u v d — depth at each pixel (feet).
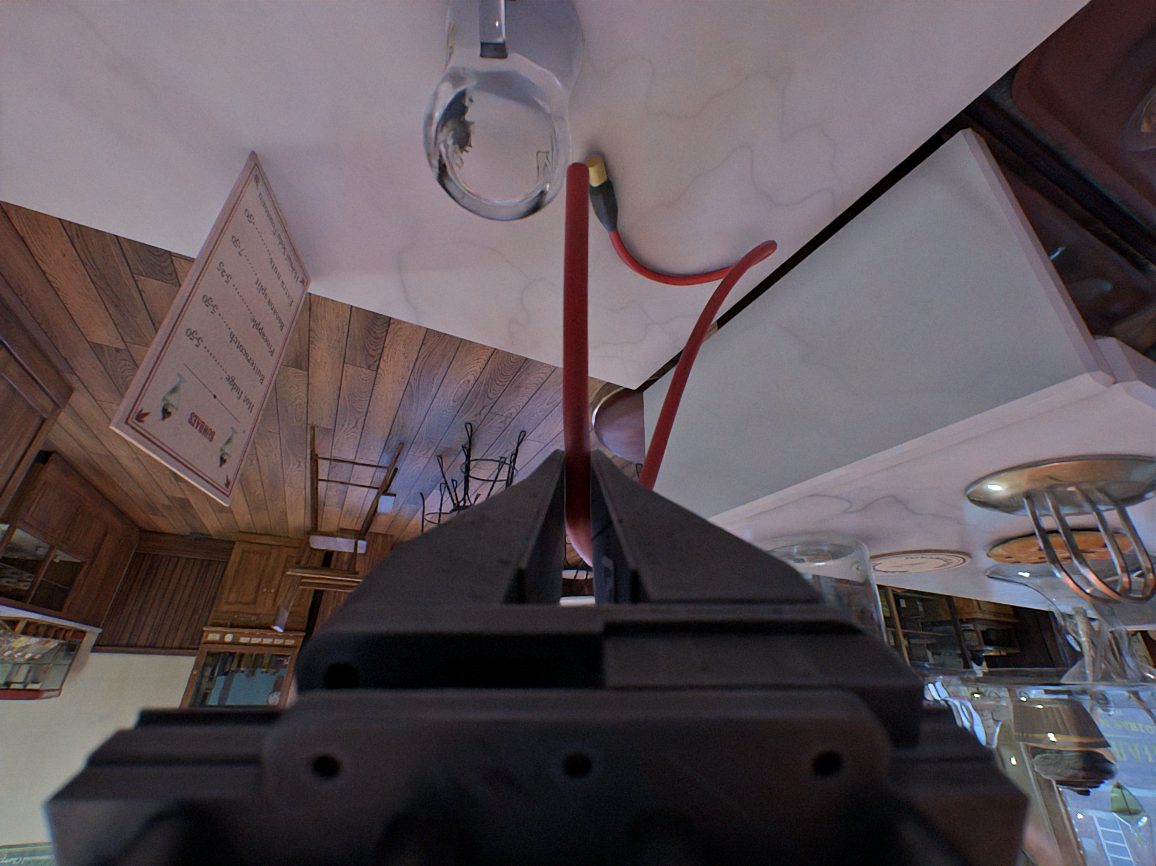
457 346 6.564
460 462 10.065
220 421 0.916
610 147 0.916
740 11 0.726
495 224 1.077
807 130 0.879
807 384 1.036
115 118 0.891
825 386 0.994
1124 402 0.663
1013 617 13.728
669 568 0.210
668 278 1.184
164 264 5.374
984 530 1.196
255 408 1.036
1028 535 1.224
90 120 0.895
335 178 0.987
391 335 6.389
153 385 0.736
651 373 1.576
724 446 1.227
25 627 11.117
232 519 14.212
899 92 0.819
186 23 0.757
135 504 13.163
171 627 14.958
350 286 1.259
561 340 1.436
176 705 14.343
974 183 0.817
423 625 0.168
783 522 1.179
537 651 0.166
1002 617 13.410
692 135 0.892
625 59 0.786
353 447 9.539
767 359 1.160
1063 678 12.744
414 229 1.094
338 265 1.196
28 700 13.119
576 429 0.398
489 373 7.122
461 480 10.972
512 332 1.408
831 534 1.260
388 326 6.226
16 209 4.778
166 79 0.830
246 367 0.985
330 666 0.167
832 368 0.988
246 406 1.000
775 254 1.131
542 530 0.269
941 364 0.798
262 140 0.920
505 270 1.196
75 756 13.098
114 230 1.118
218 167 0.972
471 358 6.801
